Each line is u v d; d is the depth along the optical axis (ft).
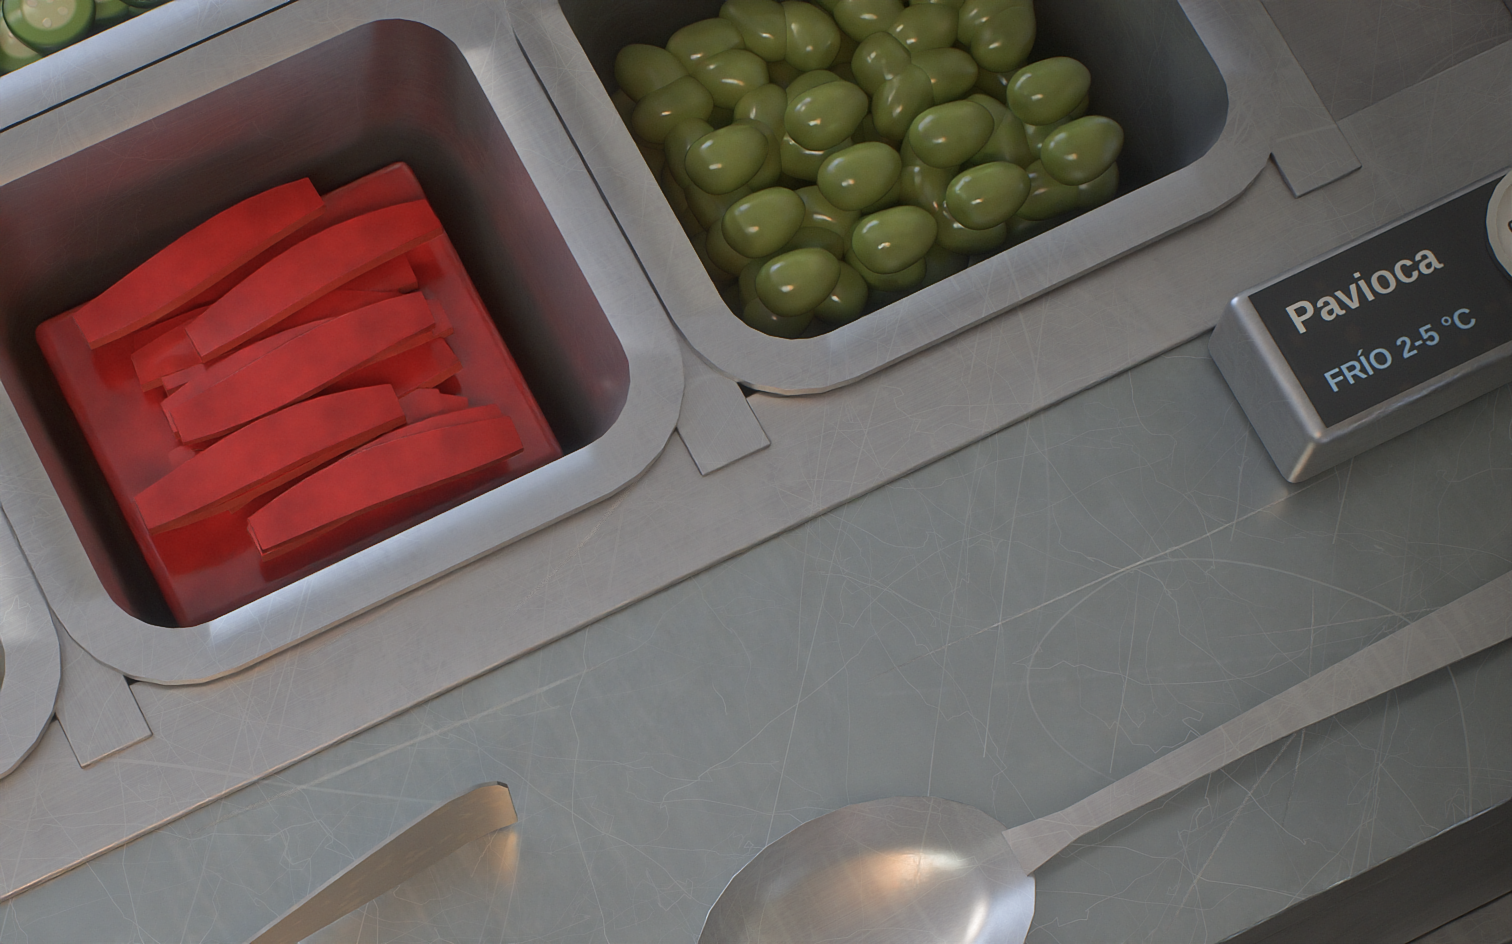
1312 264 2.883
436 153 3.201
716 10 3.285
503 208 3.105
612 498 2.938
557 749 2.890
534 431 3.115
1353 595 2.922
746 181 3.095
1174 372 2.976
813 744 2.890
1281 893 2.854
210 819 2.875
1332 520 2.940
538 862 2.864
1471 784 2.878
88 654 2.897
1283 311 2.870
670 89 3.159
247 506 3.097
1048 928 2.848
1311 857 2.862
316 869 2.864
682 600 2.924
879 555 2.934
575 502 2.916
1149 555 2.932
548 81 3.019
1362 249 2.884
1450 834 2.906
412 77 3.112
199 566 3.082
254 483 3.019
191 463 3.014
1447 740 2.888
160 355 3.098
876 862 2.848
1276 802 2.875
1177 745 2.888
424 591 2.917
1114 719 2.894
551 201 2.989
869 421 2.955
